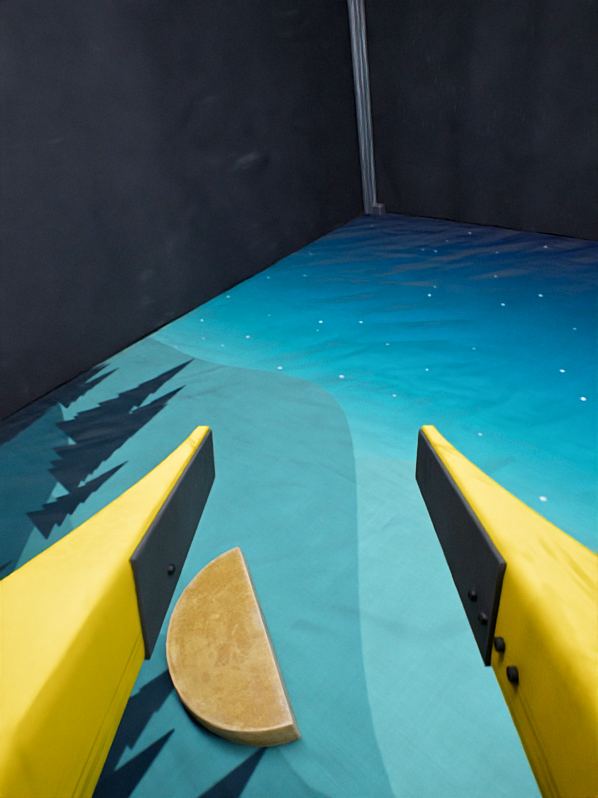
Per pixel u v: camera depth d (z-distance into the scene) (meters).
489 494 0.109
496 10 0.680
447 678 0.315
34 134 0.553
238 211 0.793
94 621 0.075
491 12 0.685
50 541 0.461
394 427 0.505
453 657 0.324
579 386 0.507
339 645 0.343
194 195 0.724
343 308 0.715
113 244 0.667
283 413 0.552
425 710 0.303
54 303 0.636
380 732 0.298
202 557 0.420
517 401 0.505
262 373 0.620
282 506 0.449
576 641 0.066
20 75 0.523
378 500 0.436
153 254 0.713
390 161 0.929
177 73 0.644
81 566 0.085
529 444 0.457
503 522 0.097
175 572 0.111
